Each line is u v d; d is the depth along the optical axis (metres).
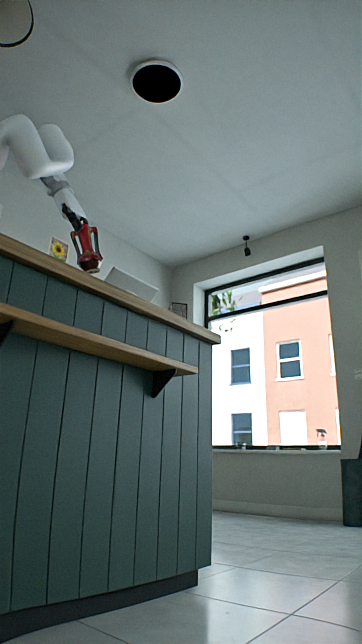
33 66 2.321
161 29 2.087
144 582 1.120
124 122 2.807
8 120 0.992
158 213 3.862
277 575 1.494
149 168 3.266
